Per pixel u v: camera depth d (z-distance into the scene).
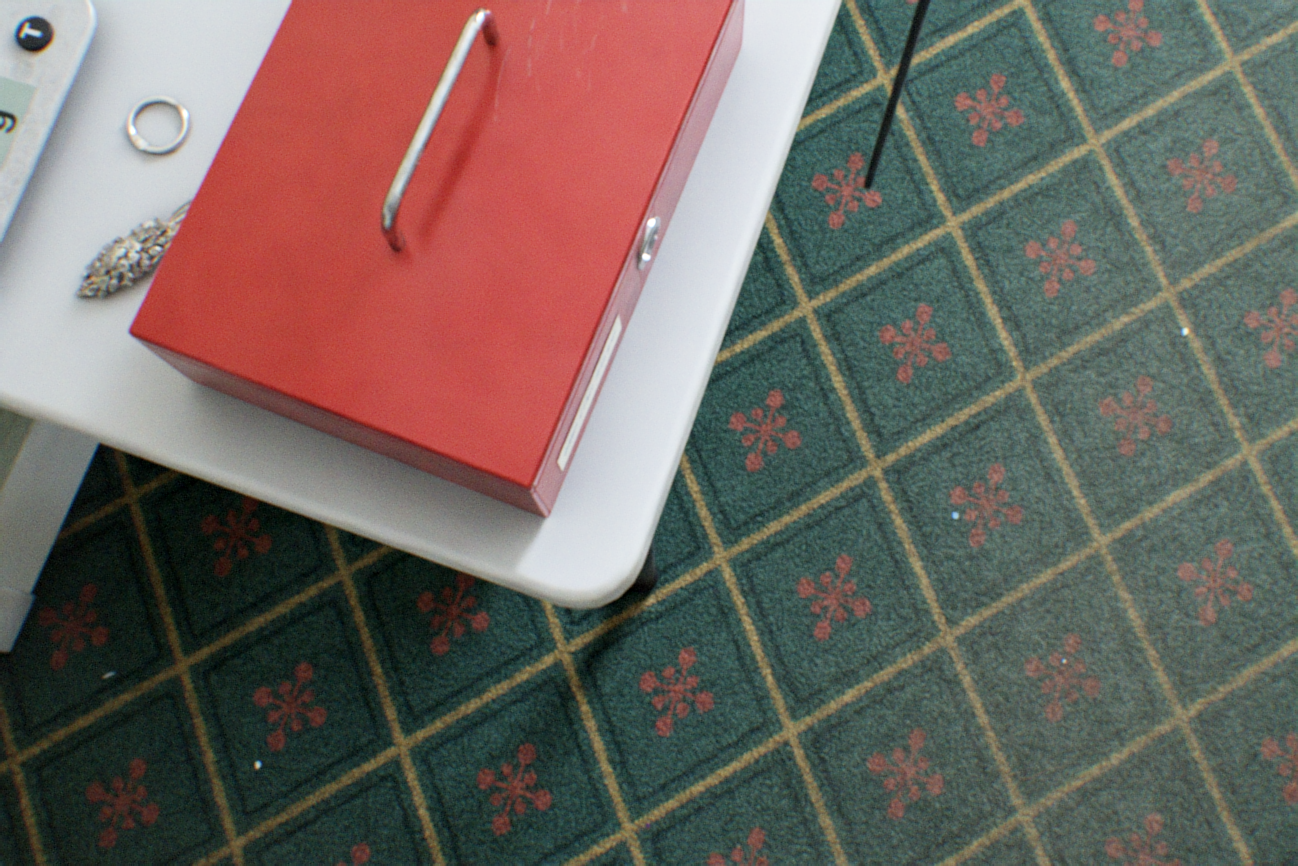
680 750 1.319
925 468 1.379
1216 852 1.287
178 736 1.331
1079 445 1.382
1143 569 1.351
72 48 0.666
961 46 1.488
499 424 0.558
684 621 1.348
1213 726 1.314
